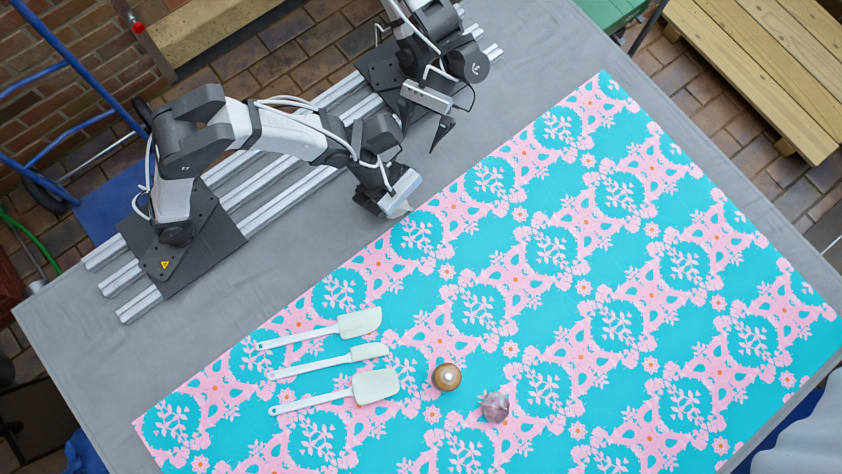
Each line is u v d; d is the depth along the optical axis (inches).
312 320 45.98
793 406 45.16
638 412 44.67
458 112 51.28
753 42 89.86
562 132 50.87
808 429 42.21
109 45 75.25
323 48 91.93
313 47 91.77
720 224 48.95
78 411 43.80
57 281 46.42
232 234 46.35
